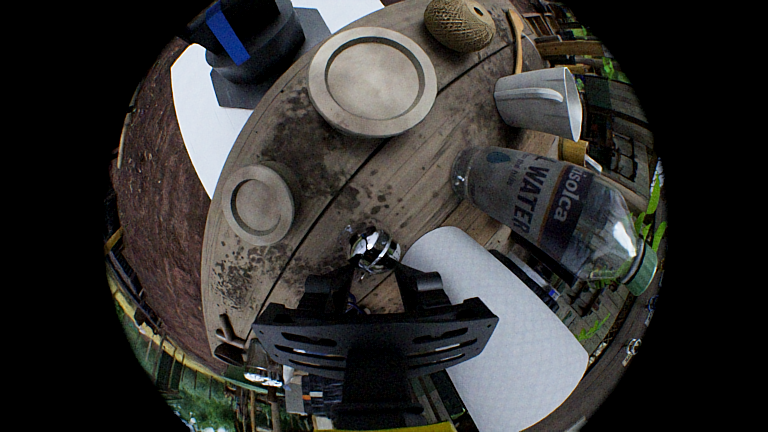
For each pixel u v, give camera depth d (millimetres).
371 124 88
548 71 51
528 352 55
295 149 120
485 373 66
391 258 141
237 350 225
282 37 67
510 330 76
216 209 113
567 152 199
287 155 120
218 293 154
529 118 111
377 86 81
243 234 101
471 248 161
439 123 144
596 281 98
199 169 139
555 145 215
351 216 166
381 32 55
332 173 140
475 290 117
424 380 2510
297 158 124
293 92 95
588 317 716
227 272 147
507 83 109
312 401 251
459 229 209
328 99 73
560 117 69
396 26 78
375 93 83
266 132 104
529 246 230
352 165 143
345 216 164
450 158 166
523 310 83
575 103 61
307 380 377
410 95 88
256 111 91
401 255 210
